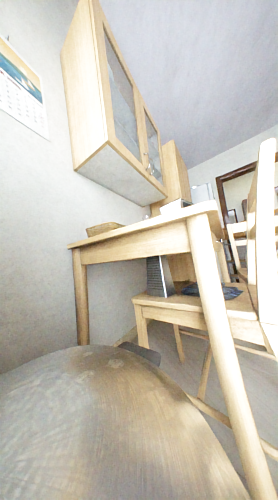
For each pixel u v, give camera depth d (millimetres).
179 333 830
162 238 442
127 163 865
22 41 787
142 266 1389
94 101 756
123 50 1422
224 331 332
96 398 112
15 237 589
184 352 901
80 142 832
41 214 684
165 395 121
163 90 1731
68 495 75
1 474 85
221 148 2753
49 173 753
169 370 779
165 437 95
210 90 1815
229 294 494
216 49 1522
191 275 1443
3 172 598
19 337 556
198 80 1704
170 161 1613
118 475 80
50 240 697
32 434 97
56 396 118
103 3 1226
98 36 770
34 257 631
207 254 352
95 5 791
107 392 118
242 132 2482
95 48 752
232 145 2726
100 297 895
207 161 3022
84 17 800
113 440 90
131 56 1459
